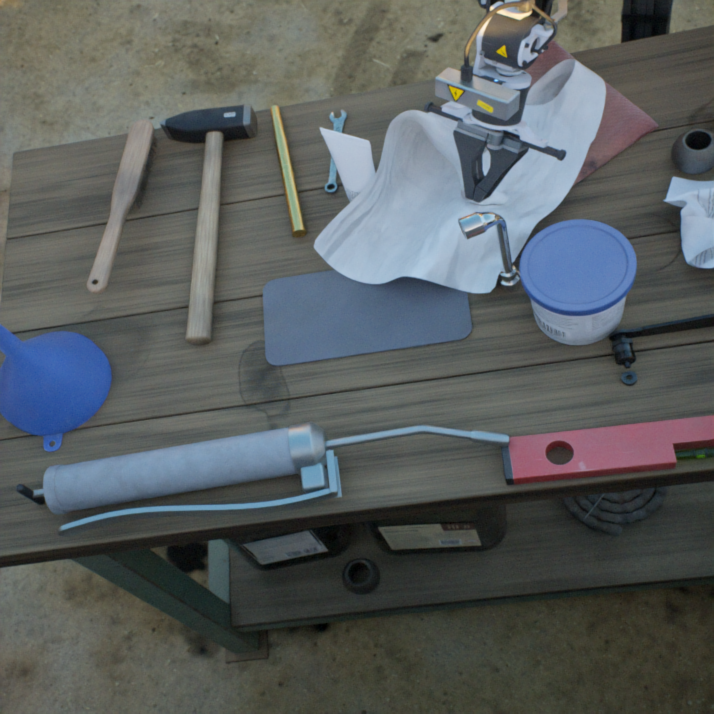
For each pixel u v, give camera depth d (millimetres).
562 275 1151
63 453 1291
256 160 1441
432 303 1285
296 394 1268
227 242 1388
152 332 1346
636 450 1137
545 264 1161
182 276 1377
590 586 1760
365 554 1854
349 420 1239
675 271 1249
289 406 1262
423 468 1195
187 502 1230
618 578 1758
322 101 1466
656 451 1133
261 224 1391
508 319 1261
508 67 1176
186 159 1465
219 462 1184
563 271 1153
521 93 1175
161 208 1434
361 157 1228
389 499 1186
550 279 1152
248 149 1453
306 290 1328
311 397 1263
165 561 1576
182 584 1634
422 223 1327
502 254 1208
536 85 1366
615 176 1323
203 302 1324
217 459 1185
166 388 1305
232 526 1208
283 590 1853
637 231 1282
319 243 1268
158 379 1313
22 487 1214
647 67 1388
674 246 1264
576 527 1808
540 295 1143
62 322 1379
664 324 1196
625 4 1503
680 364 1195
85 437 1295
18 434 1315
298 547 1768
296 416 1254
